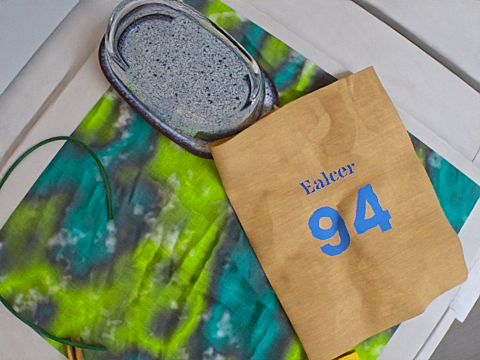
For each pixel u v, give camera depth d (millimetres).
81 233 406
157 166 416
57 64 455
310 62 432
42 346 390
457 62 455
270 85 415
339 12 463
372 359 386
